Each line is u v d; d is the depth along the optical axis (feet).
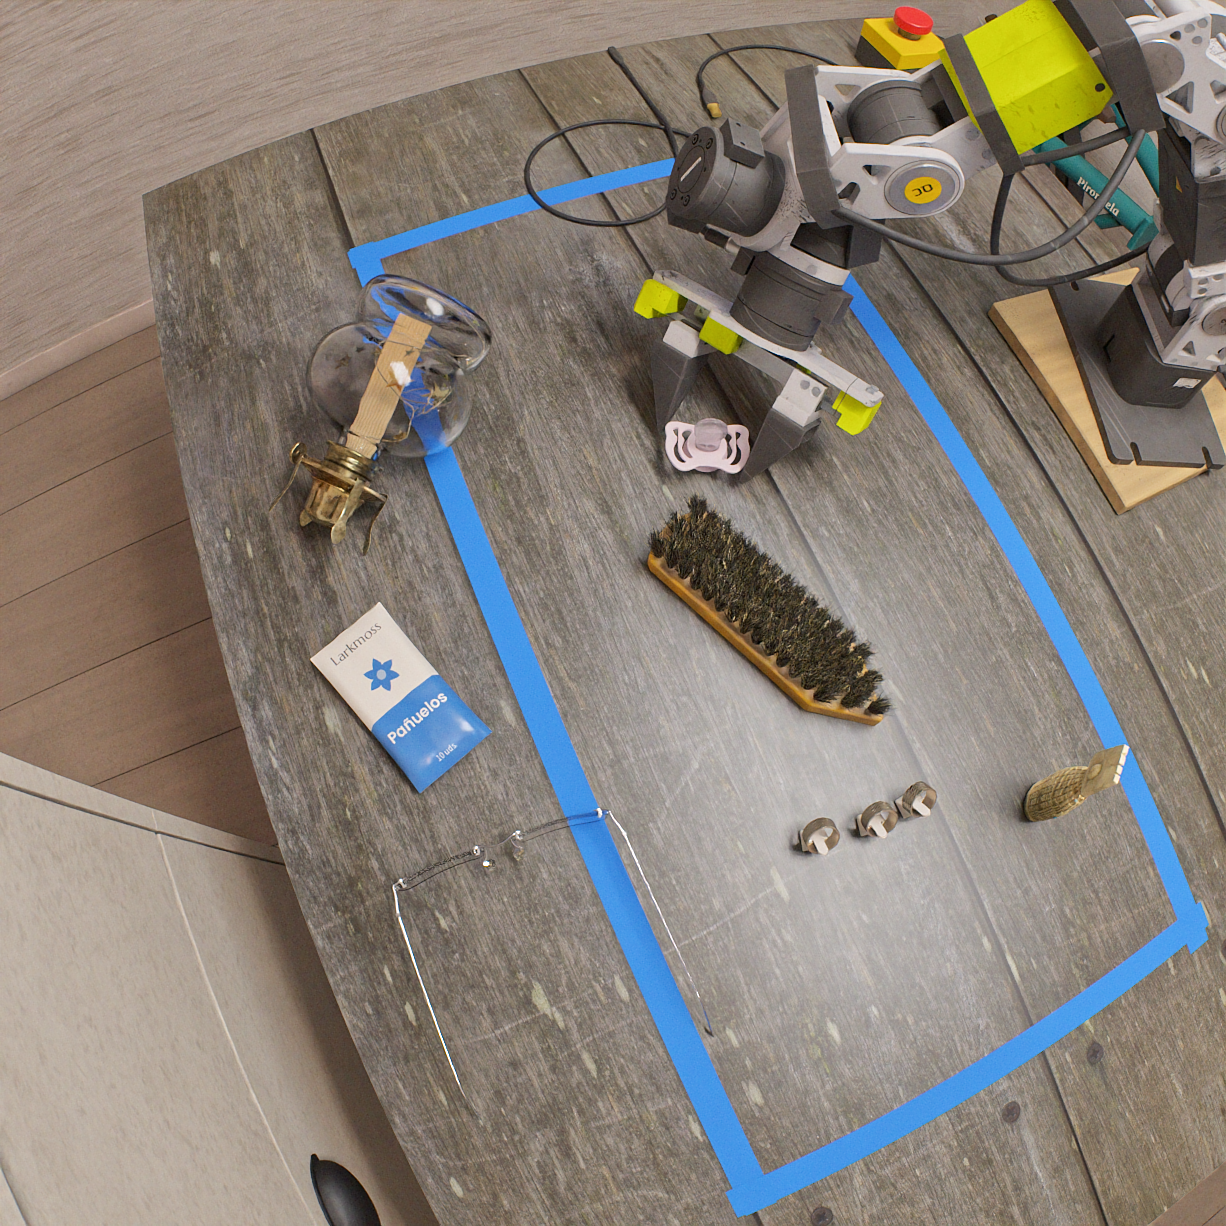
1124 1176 1.390
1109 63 1.021
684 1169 1.432
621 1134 1.457
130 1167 1.067
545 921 1.602
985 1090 1.483
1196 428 1.962
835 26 2.628
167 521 4.620
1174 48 0.962
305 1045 2.189
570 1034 1.526
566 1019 1.537
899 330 2.110
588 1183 1.418
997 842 1.670
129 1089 1.209
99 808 1.632
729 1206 1.404
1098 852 1.660
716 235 1.706
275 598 1.810
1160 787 1.711
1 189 3.587
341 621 1.797
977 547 1.902
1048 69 1.108
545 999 1.549
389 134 2.326
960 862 1.655
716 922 1.610
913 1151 1.441
